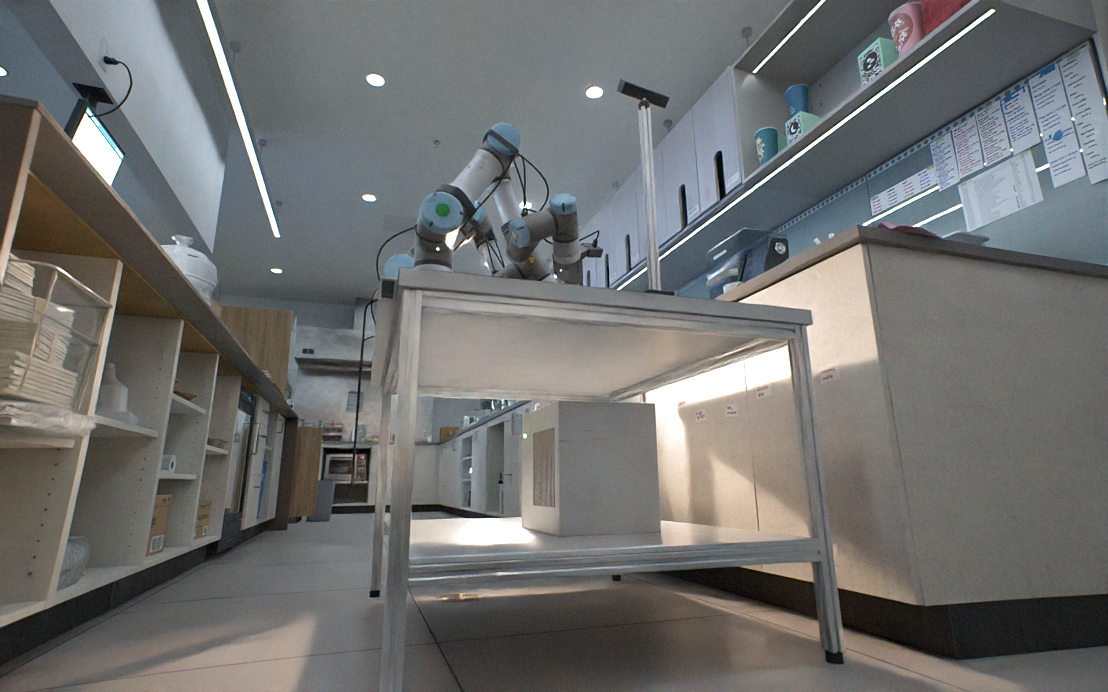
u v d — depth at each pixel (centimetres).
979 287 140.7
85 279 138.9
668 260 339.0
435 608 162.0
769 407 157.0
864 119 207.8
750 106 263.4
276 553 301.1
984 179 197.2
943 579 116.1
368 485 757.1
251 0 318.1
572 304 109.3
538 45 351.1
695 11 326.6
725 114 268.4
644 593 180.8
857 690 96.1
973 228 199.0
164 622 151.6
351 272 723.4
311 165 480.8
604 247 398.0
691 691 95.6
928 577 115.0
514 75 376.9
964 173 203.4
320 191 523.5
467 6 322.0
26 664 120.7
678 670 106.3
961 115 206.7
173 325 191.4
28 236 129.4
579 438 130.9
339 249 652.6
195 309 184.9
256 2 319.3
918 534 116.7
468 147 457.5
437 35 342.6
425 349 145.4
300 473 478.8
